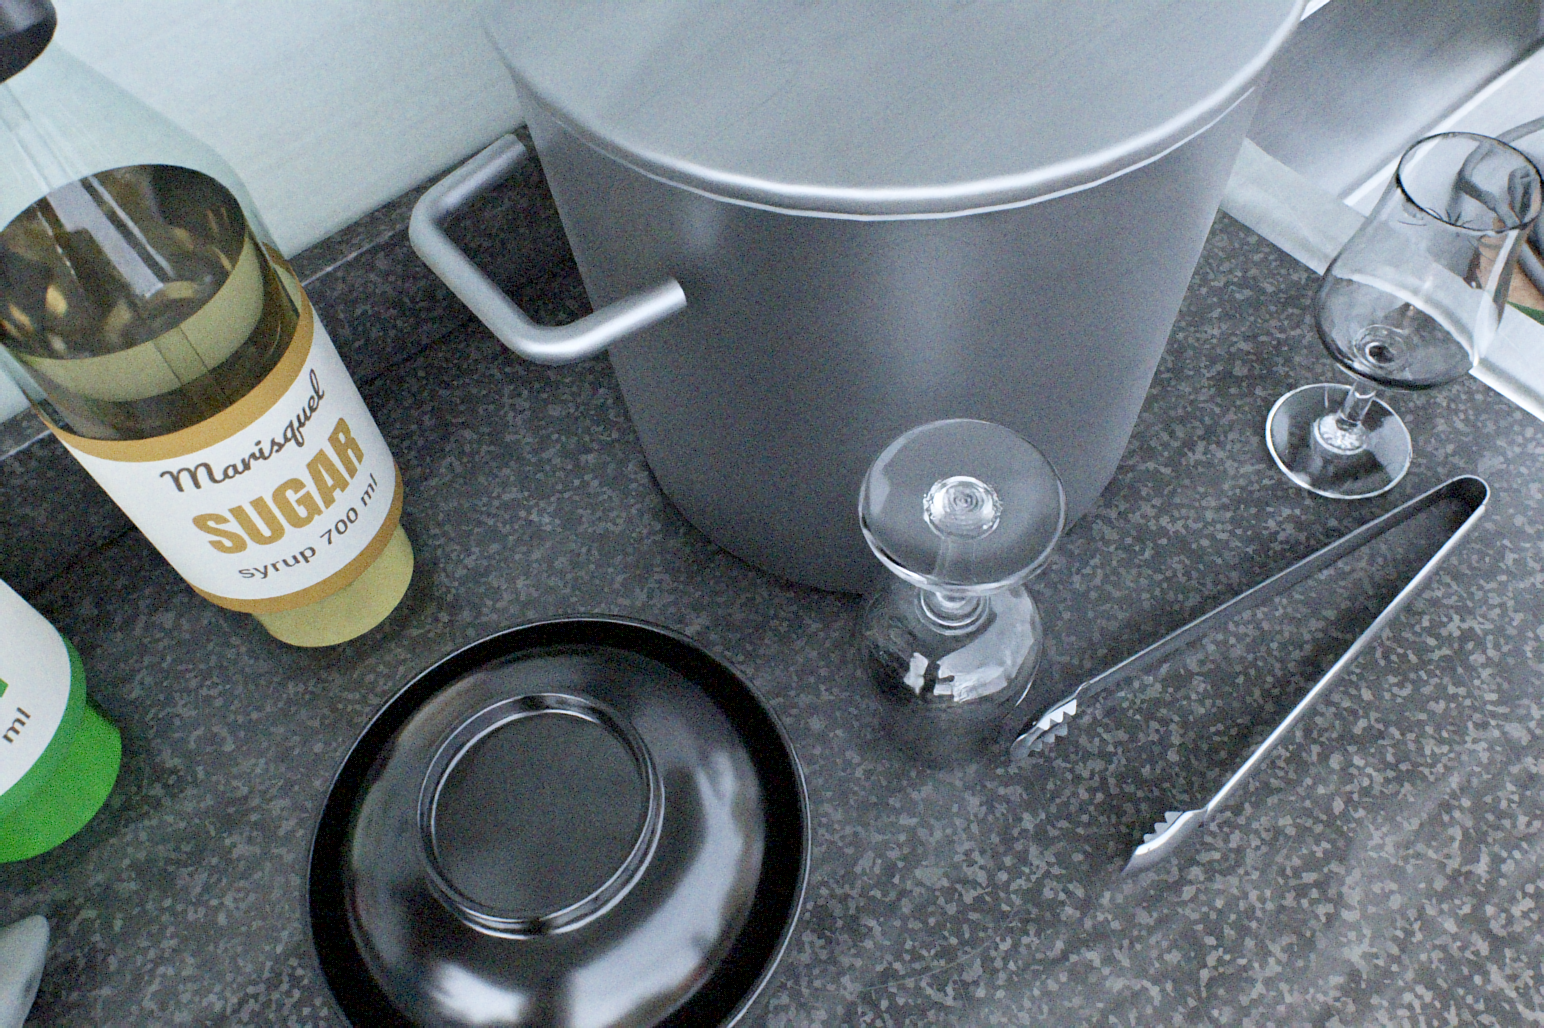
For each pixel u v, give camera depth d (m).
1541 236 0.695
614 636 0.367
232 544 0.366
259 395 0.333
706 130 0.281
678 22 0.296
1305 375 0.488
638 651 0.352
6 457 0.418
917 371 0.328
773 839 0.326
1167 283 0.349
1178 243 0.333
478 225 0.491
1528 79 0.820
